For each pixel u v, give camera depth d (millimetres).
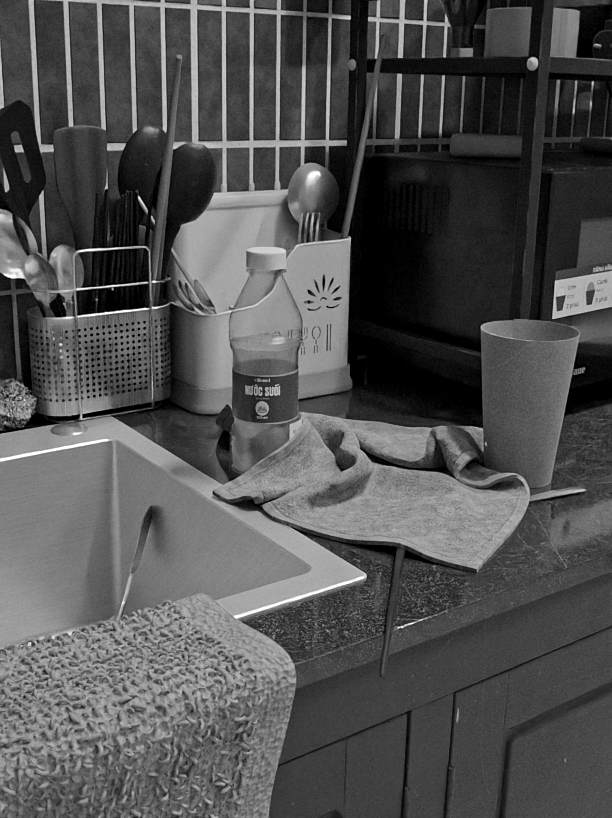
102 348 1097
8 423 1071
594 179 1085
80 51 1073
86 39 1074
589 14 1197
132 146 1095
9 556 1024
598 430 1124
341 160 1302
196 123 1174
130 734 581
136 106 1126
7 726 572
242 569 873
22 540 1028
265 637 666
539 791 893
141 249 1110
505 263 1114
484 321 1154
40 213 1096
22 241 1052
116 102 1111
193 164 1057
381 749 753
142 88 1124
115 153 1125
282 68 1218
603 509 909
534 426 930
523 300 1068
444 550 813
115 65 1099
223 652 645
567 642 853
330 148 1287
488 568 792
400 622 709
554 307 1097
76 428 1077
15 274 1059
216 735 621
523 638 817
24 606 1047
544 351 902
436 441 971
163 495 981
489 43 1070
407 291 1246
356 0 1186
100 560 1085
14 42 1032
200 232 1154
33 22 1039
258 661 642
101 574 1090
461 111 1396
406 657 741
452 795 811
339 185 1310
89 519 1066
